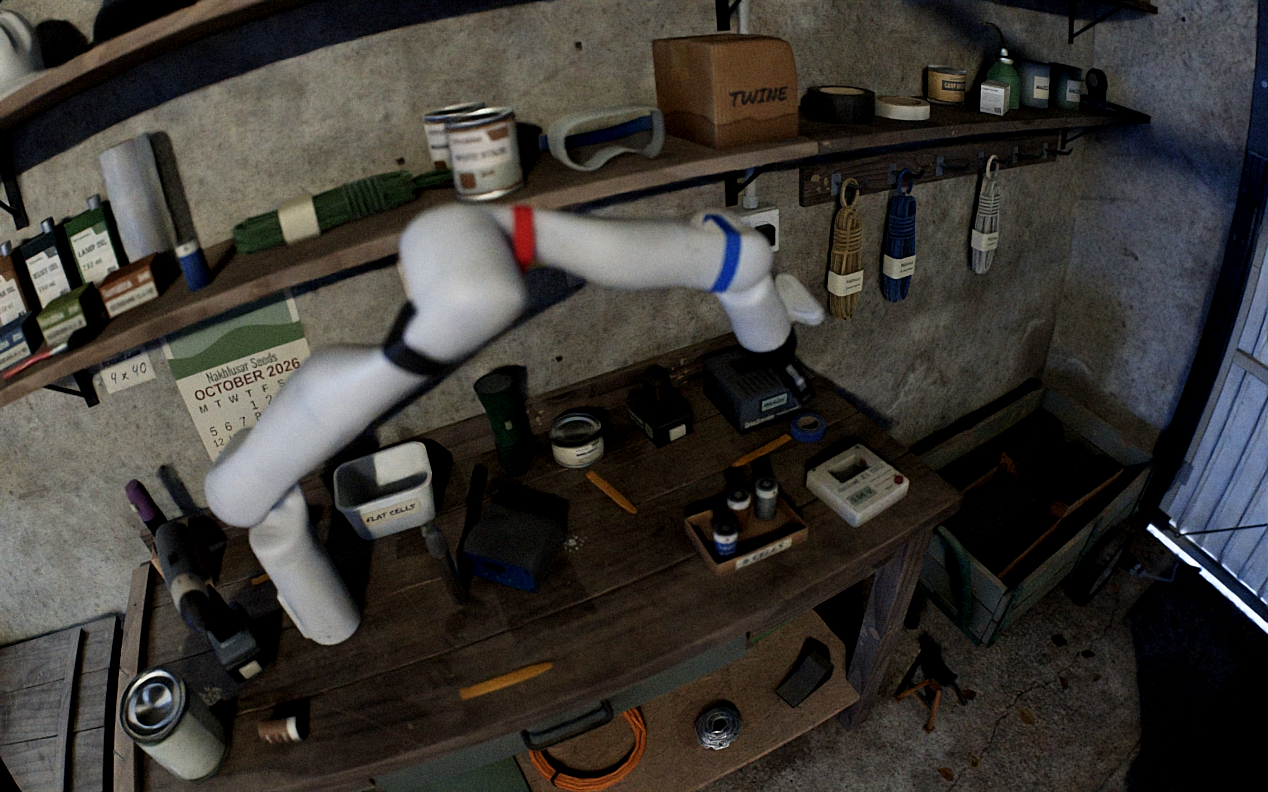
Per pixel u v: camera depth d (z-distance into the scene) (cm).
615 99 97.9
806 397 90.8
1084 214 171.1
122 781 54.7
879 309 148.6
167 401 85.4
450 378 108.5
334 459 105.0
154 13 45.2
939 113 107.6
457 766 77.3
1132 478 159.9
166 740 54.5
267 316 88.2
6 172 55.2
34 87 39.5
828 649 141.7
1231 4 94.6
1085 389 190.5
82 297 59.4
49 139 58.0
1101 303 175.2
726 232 66.4
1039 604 161.4
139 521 90.5
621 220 61.6
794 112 88.3
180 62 64.7
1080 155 161.7
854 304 132.1
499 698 74.5
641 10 92.0
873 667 123.2
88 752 64.7
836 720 143.7
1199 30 108.0
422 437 109.4
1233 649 126.7
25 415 71.5
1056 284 185.2
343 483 101.5
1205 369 138.6
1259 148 104.7
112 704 77.6
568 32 89.2
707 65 80.0
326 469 103.5
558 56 90.5
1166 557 163.1
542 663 78.5
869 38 111.9
